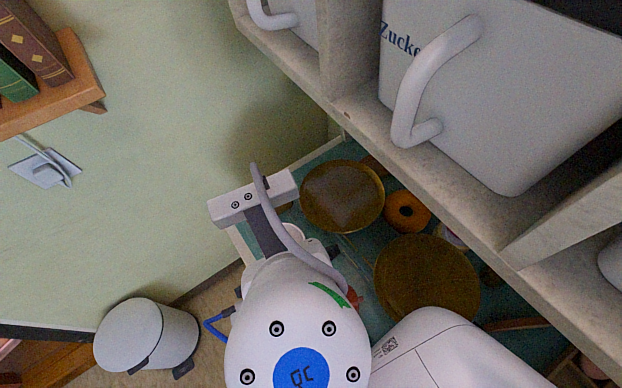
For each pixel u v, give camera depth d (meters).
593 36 0.122
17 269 0.770
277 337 0.129
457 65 0.184
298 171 0.730
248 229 0.661
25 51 0.367
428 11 0.179
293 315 0.131
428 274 0.465
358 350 0.135
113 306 1.134
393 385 0.149
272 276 0.177
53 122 0.578
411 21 0.194
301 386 0.128
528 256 0.178
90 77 0.415
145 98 0.646
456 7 0.163
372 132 0.267
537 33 0.138
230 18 0.631
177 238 1.066
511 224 0.212
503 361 0.132
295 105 0.934
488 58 0.164
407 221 0.593
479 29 0.156
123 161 0.723
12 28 0.348
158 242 1.019
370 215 0.525
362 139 0.276
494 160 0.202
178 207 0.954
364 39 0.255
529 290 0.194
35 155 0.597
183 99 0.699
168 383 1.285
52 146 0.608
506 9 0.143
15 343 1.222
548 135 0.161
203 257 1.264
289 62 0.329
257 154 0.996
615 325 0.176
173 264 1.169
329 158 0.742
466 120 0.203
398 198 0.621
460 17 0.164
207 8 0.592
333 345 0.131
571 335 0.185
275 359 0.128
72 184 0.690
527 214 0.215
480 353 0.139
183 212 0.985
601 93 0.131
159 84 0.642
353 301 0.443
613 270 0.178
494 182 0.214
